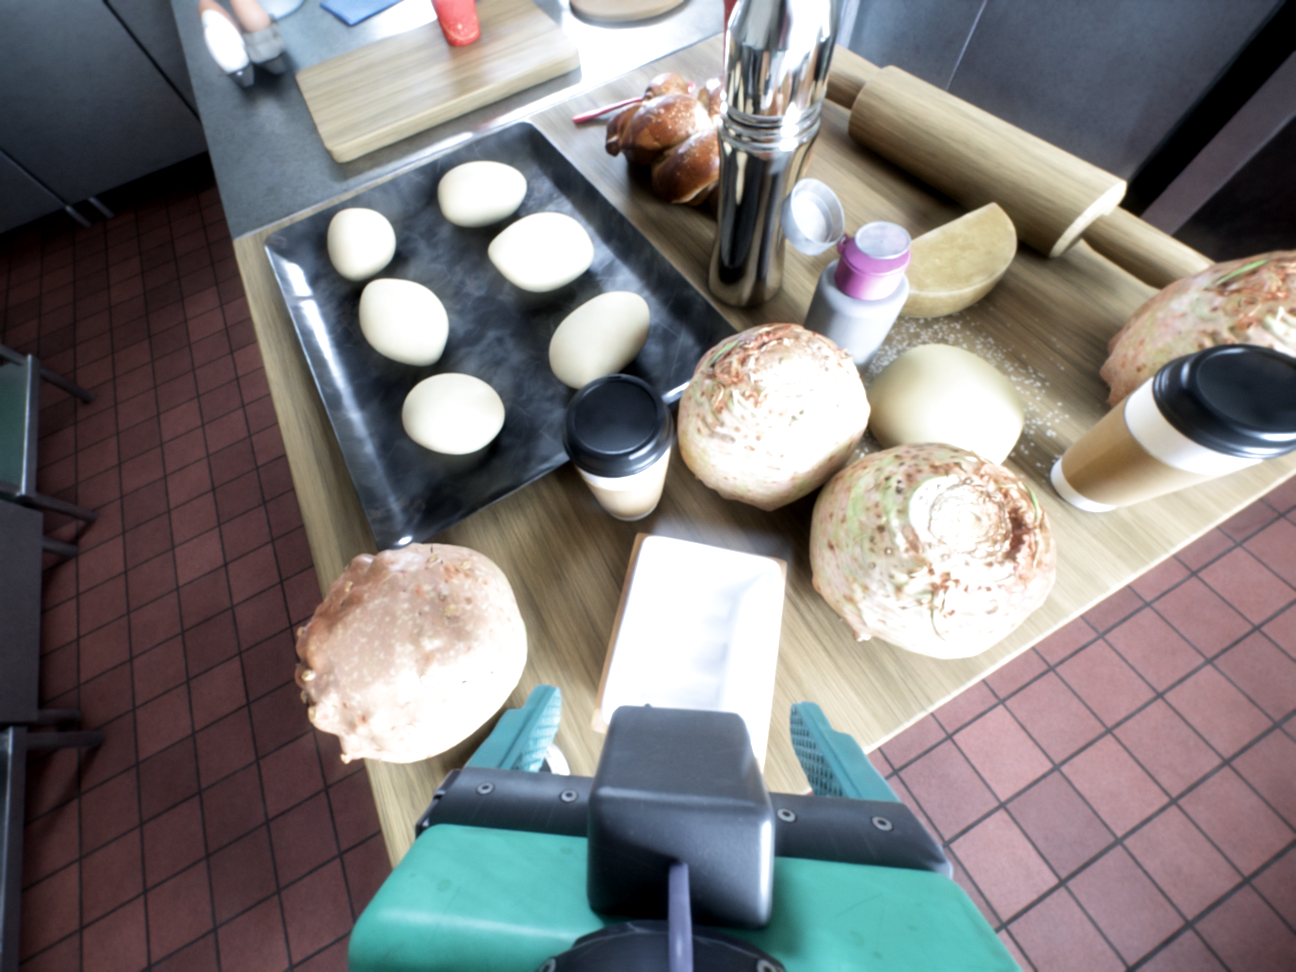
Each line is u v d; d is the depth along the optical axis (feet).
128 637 4.412
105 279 6.734
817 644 0.994
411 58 2.119
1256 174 3.494
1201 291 0.924
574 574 1.113
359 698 0.728
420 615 0.763
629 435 0.848
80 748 4.034
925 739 3.421
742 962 0.213
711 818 0.249
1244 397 0.755
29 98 5.959
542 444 1.256
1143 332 0.992
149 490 5.096
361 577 0.820
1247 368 0.772
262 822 3.653
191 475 5.120
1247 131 3.422
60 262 7.023
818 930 0.252
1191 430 0.769
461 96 1.940
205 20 2.184
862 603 0.797
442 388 1.183
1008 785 3.260
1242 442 0.740
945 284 1.239
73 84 6.035
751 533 1.109
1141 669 3.458
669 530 1.133
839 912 0.263
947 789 3.286
